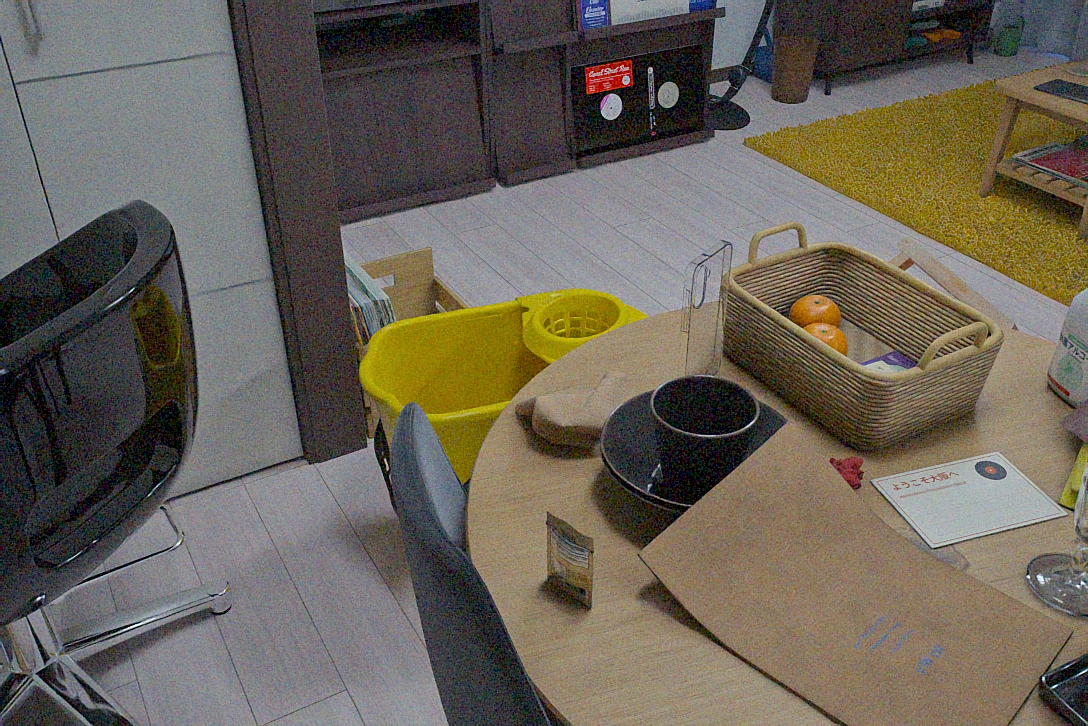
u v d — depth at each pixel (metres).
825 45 4.081
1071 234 3.040
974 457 1.029
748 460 0.896
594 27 3.342
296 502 2.077
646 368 1.174
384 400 1.644
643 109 3.623
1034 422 1.081
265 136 1.788
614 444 0.974
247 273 1.925
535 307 1.871
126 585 1.885
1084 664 0.798
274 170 1.824
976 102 4.019
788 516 0.891
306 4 1.715
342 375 2.105
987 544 0.926
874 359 1.161
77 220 1.724
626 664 0.813
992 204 3.228
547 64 3.395
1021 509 0.962
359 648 1.755
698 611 0.842
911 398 1.010
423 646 1.758
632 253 3.004
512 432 1.073
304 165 1.848
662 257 2.981
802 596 0.861
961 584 0.878
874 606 0.857
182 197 1.795
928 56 4.640
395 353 1.852
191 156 1.769
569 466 1.024
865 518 0.924
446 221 3.199
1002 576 0.892
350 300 2.124
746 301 1.112
